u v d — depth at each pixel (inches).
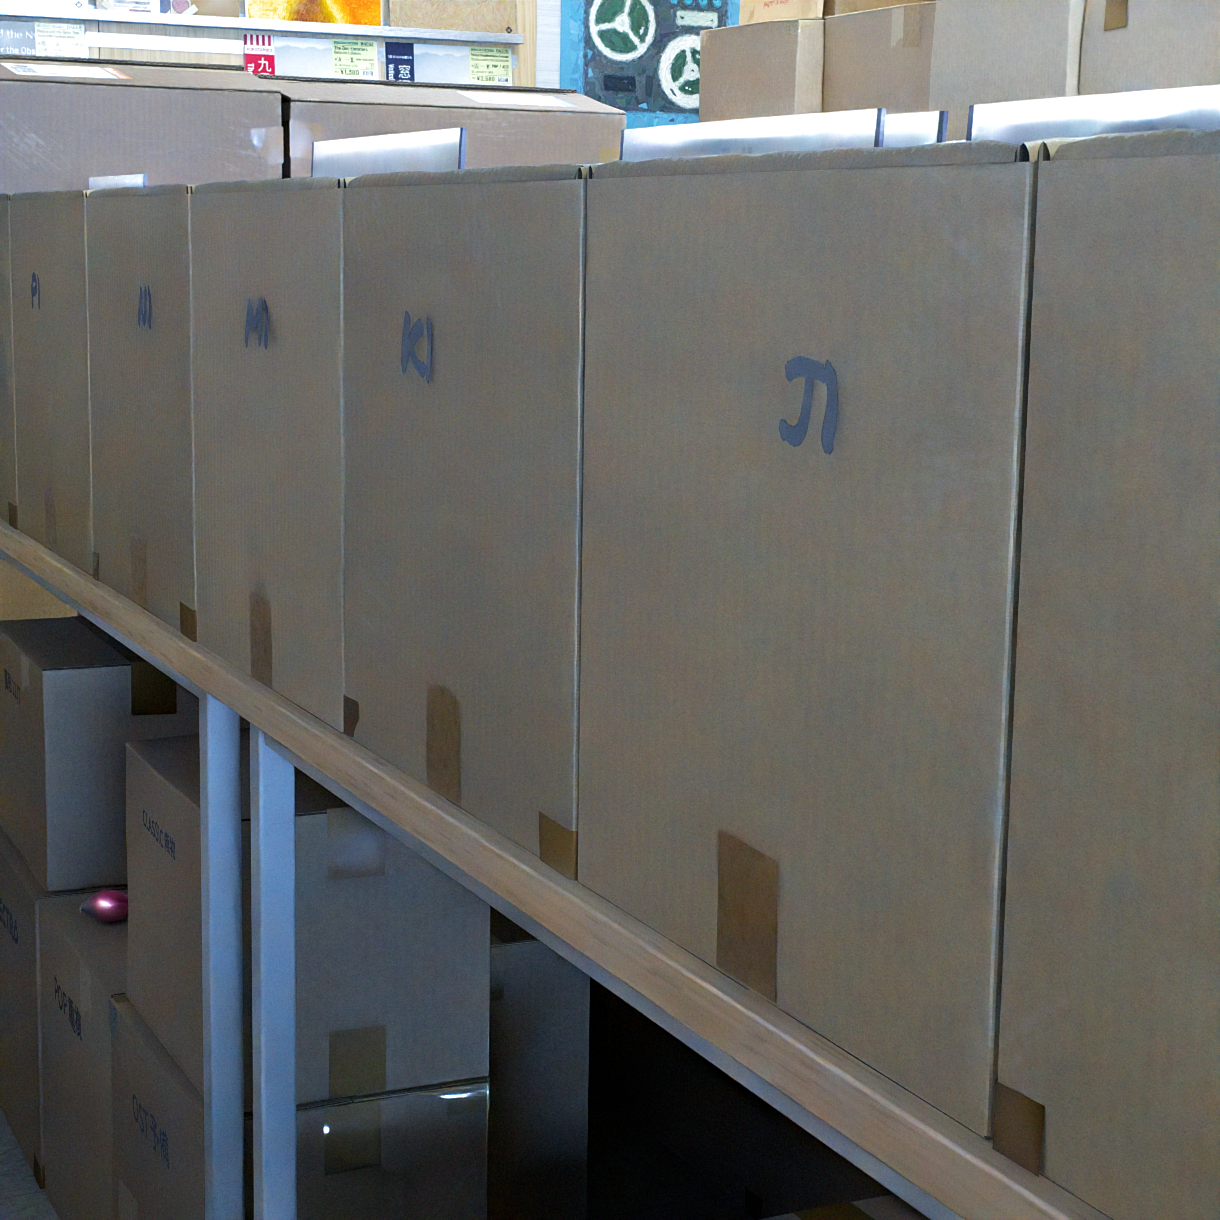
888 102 141.76
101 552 77.67
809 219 33.59
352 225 52.24
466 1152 77.86
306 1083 75.19
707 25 223.58
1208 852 26.20
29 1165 102.58
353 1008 75.50
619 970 40.03
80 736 98.29
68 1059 93.55
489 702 46.13
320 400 55.05
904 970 32.33
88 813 98.94
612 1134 107.43
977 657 30.25
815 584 34.00
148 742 83.80
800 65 148.26
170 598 69.42
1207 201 25.64
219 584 64.27
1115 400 27.32
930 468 31.04
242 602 62.21
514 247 43.69
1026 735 29.34
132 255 71.46
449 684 48.11
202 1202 75.09
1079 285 27.83
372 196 50.91
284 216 56.89
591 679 41.55
